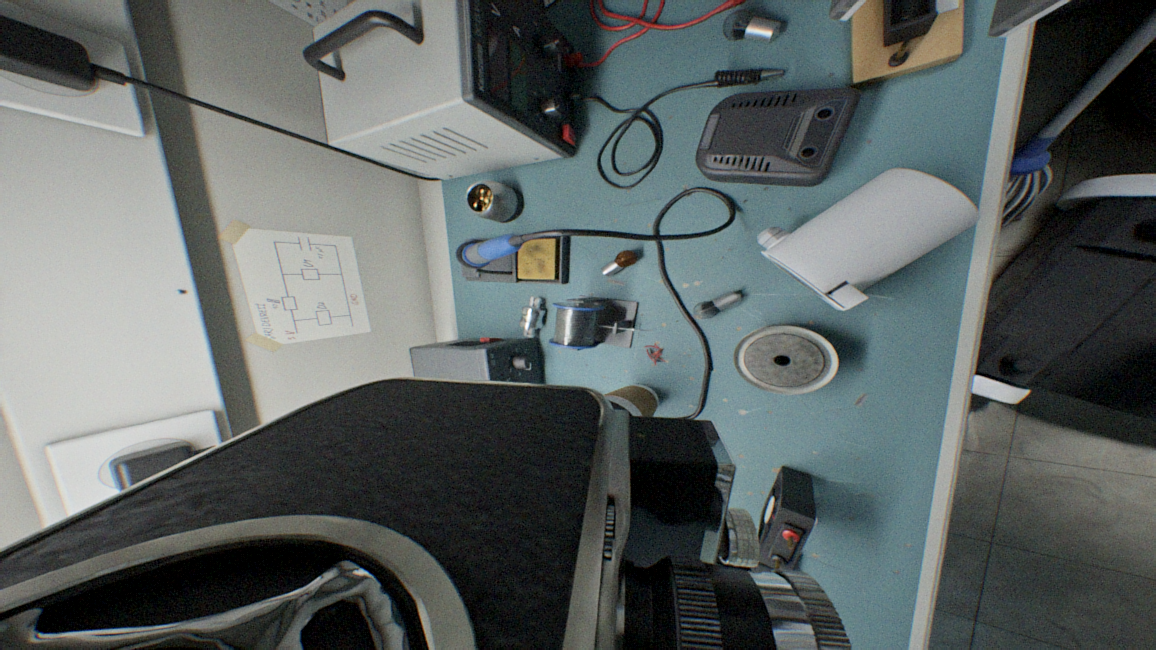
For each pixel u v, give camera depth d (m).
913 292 0.281
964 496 0.964
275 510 0.053
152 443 0.288
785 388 0.309
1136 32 0.433
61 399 0.256
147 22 0.299
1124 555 0.843
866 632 0.343
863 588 0.337
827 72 0.282
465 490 0.058
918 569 0.313
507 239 0.260
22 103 0.232
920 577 0.315
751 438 0.361
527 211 0.439
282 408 0.396
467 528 0.050
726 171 0.302
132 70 0.275
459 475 0.062
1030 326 0.716
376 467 0.064
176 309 0.302
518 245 0.257
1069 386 0.721
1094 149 0.757
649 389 0.392
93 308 0.265
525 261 0.430
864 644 0.345
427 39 0.276
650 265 0.378
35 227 0.243
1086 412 0.831
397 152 0.378
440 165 0.421
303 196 0.401
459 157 0.394
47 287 0.248
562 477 0.062
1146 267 0.635
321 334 0.425
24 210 0.239
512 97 0.297
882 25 0.255
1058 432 0.858
